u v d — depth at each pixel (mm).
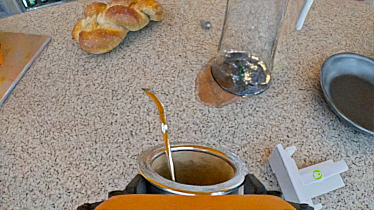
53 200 350
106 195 358
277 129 424
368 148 401
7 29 596
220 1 647
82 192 359
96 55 527
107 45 502
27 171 374
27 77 493
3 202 343
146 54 527
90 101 456
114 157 393
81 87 476
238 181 187
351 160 389
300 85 482
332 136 416
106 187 365
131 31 572
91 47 493
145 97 462
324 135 417
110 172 379
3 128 420
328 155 395
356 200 350
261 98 462
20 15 632
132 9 517
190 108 448
